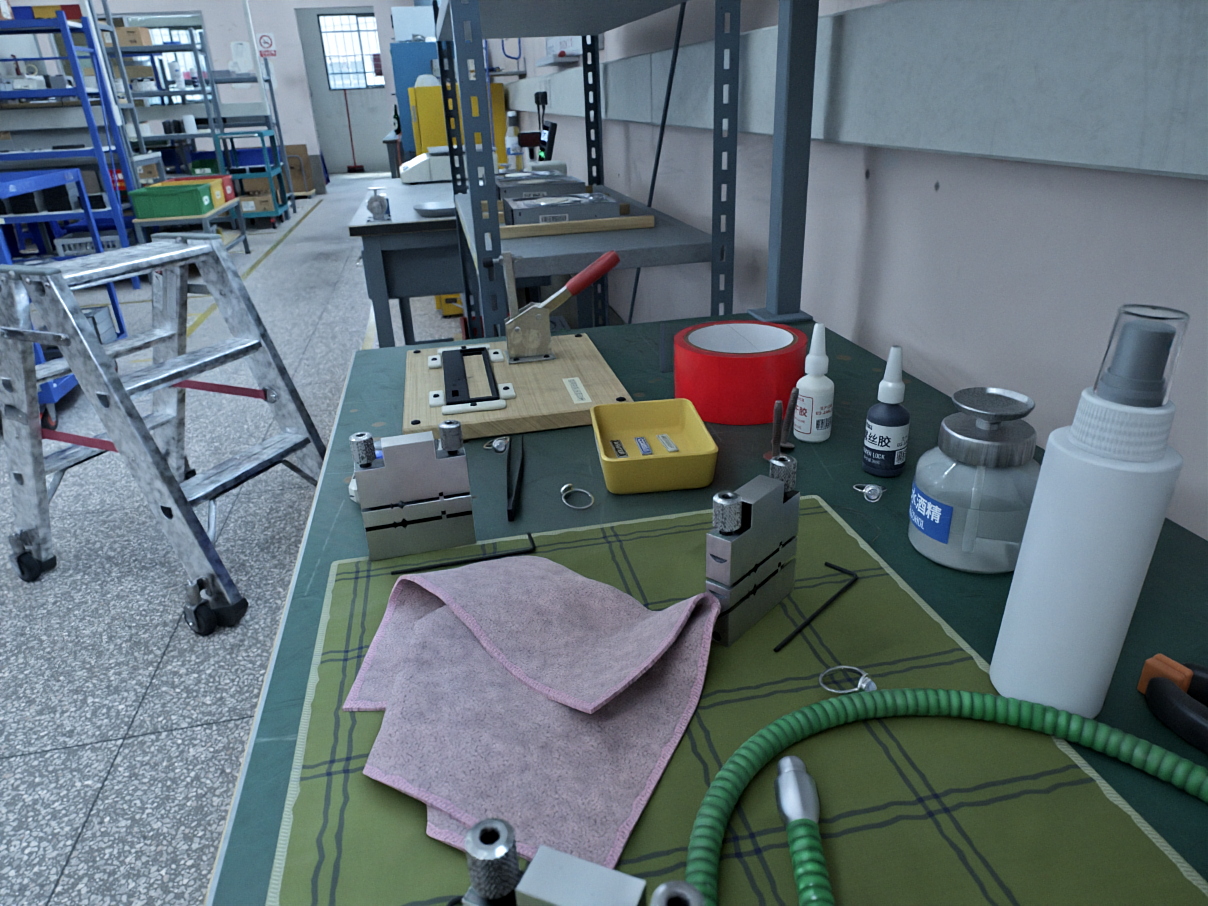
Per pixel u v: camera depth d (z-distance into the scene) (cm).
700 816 27.3
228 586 171.2
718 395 60.7
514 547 45.9
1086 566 29.0
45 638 174.6
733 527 34.6
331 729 33.1
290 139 991.6
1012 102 56.6
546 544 46.0
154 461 163.2
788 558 39.3
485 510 50.4
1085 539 28.7
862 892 25.5
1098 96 49.3
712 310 112.4
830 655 36.0
